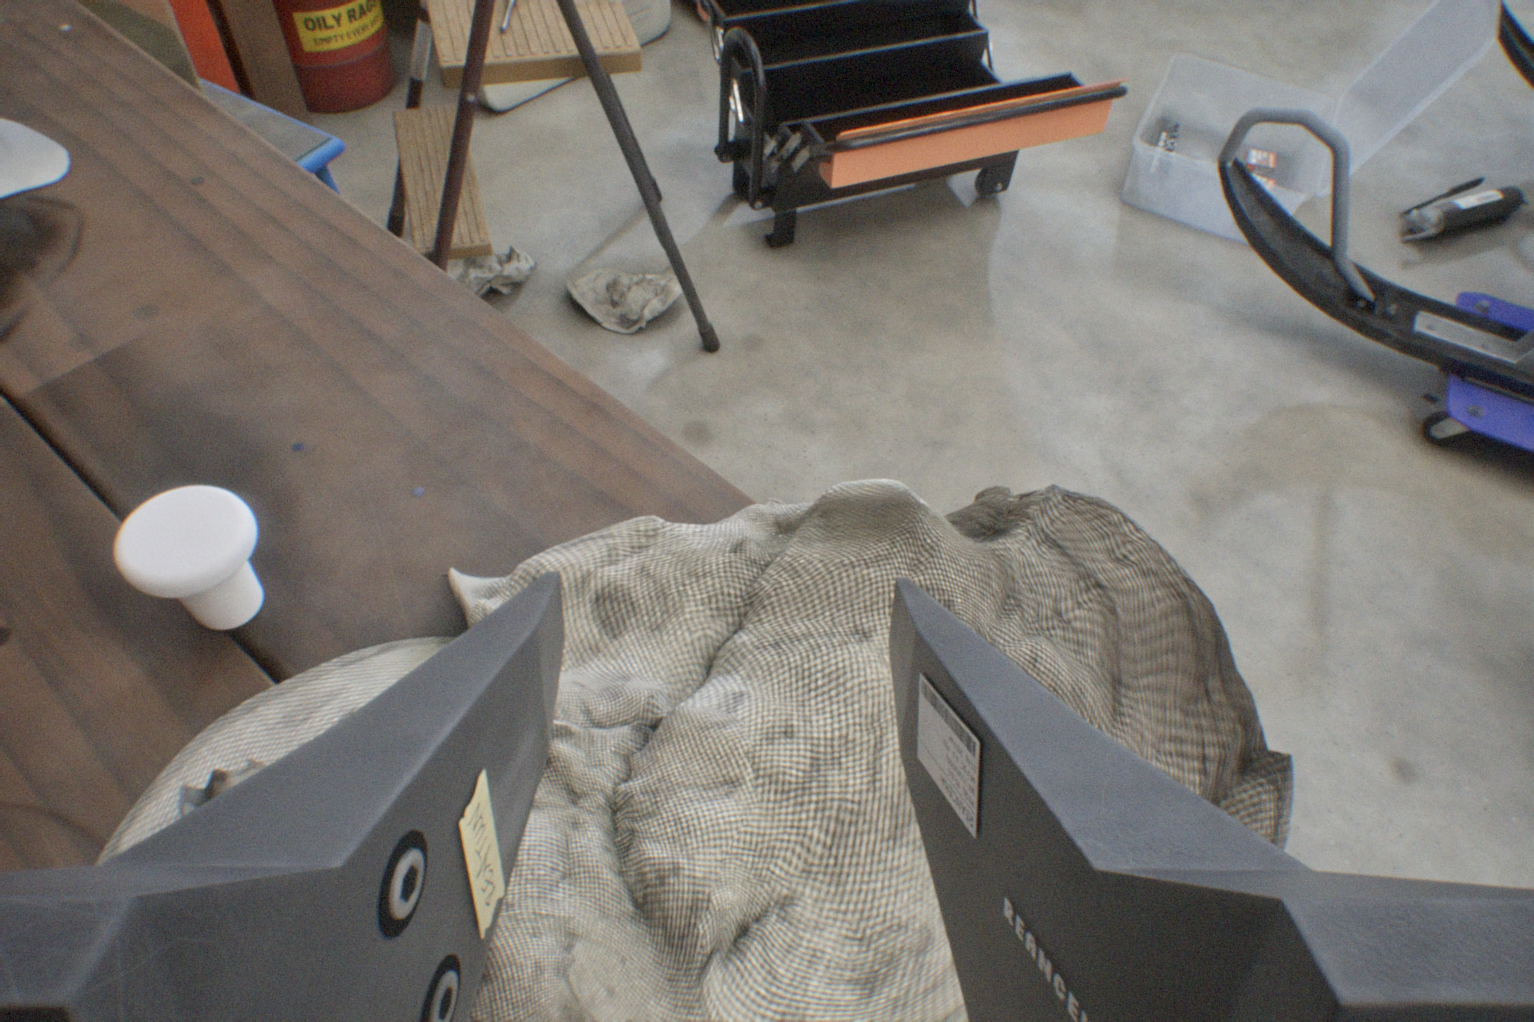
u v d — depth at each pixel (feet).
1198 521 5.191
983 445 5.393
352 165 6.421
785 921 0.760
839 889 0.793
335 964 0.233
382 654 0.936
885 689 0.794
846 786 0.774
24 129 1.295
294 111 6.249
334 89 6.603
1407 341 5.552
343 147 4.045
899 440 5.369
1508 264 6.737
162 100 1.433
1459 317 5.764
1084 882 0.244
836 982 0.753
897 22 6.433
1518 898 0.176
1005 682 0.327
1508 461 5.625
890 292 6.083
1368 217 6.940
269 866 0.229
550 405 1.143
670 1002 0.735
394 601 0.975
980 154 5.465
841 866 0.794
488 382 1.156
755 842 0.763
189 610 0.917
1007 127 5.407
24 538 0.986
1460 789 4.394
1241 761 0.731
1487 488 5.488
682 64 7.441
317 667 0.922
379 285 1.239
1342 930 0.167
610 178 6.547
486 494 1.061
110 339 1.151
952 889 0.341
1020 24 8.198
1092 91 5.466
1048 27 8.204
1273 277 6.458
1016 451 5.386
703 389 5.482
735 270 6.095
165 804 0.836
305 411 1.110
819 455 5.262
